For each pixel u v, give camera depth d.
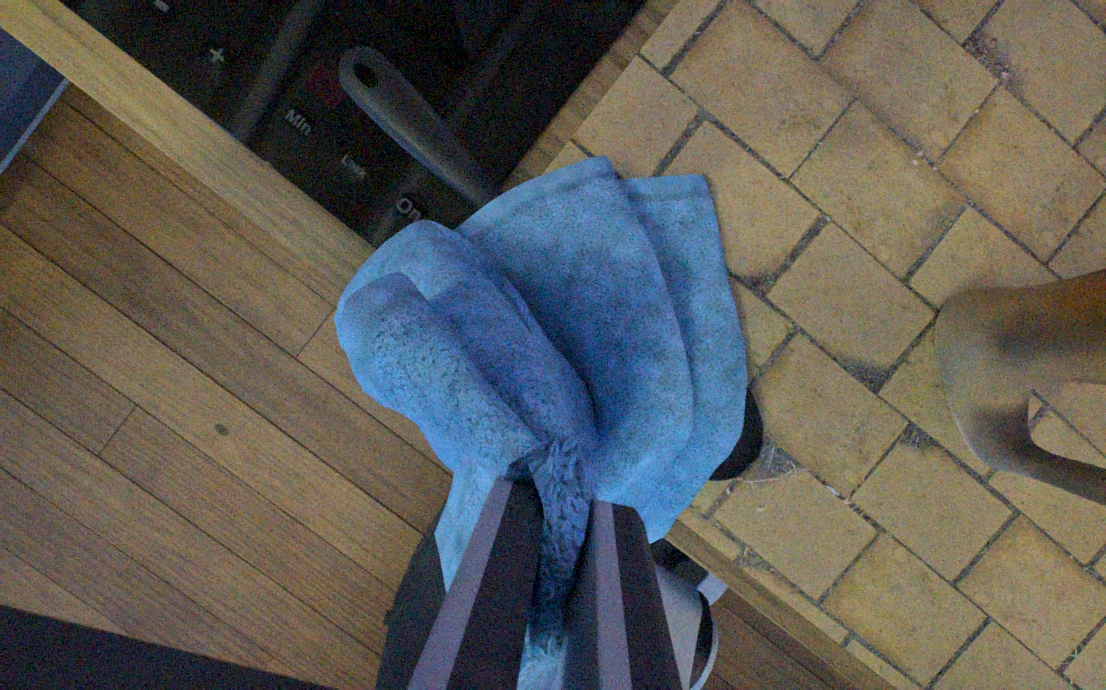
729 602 1.303
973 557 0.351
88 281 1.184
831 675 1.329
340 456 1.236
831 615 0.350
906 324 0.337
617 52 0.318
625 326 0.288
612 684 0.054
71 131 1.158
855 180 0.328
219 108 0.307
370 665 1.279
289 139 0.310
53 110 1.153
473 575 0.066
